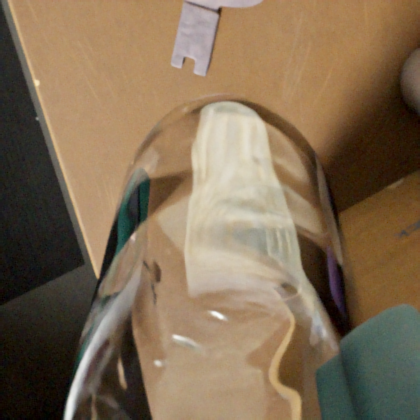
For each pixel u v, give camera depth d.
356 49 0.355
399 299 0.273
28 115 1.246
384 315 0.078
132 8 0.347
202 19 0.347
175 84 0.353
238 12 0.350
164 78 0.352
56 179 1.265
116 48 0.349
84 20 0.346
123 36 0.348
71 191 0.358
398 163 0.365
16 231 1.274
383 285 0.287
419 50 0.349
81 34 0.347
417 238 0.306
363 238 0.330
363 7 0.352
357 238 0.333
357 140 0.362
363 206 0.360
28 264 1.283
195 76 0.353
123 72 0.351
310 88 0.357
